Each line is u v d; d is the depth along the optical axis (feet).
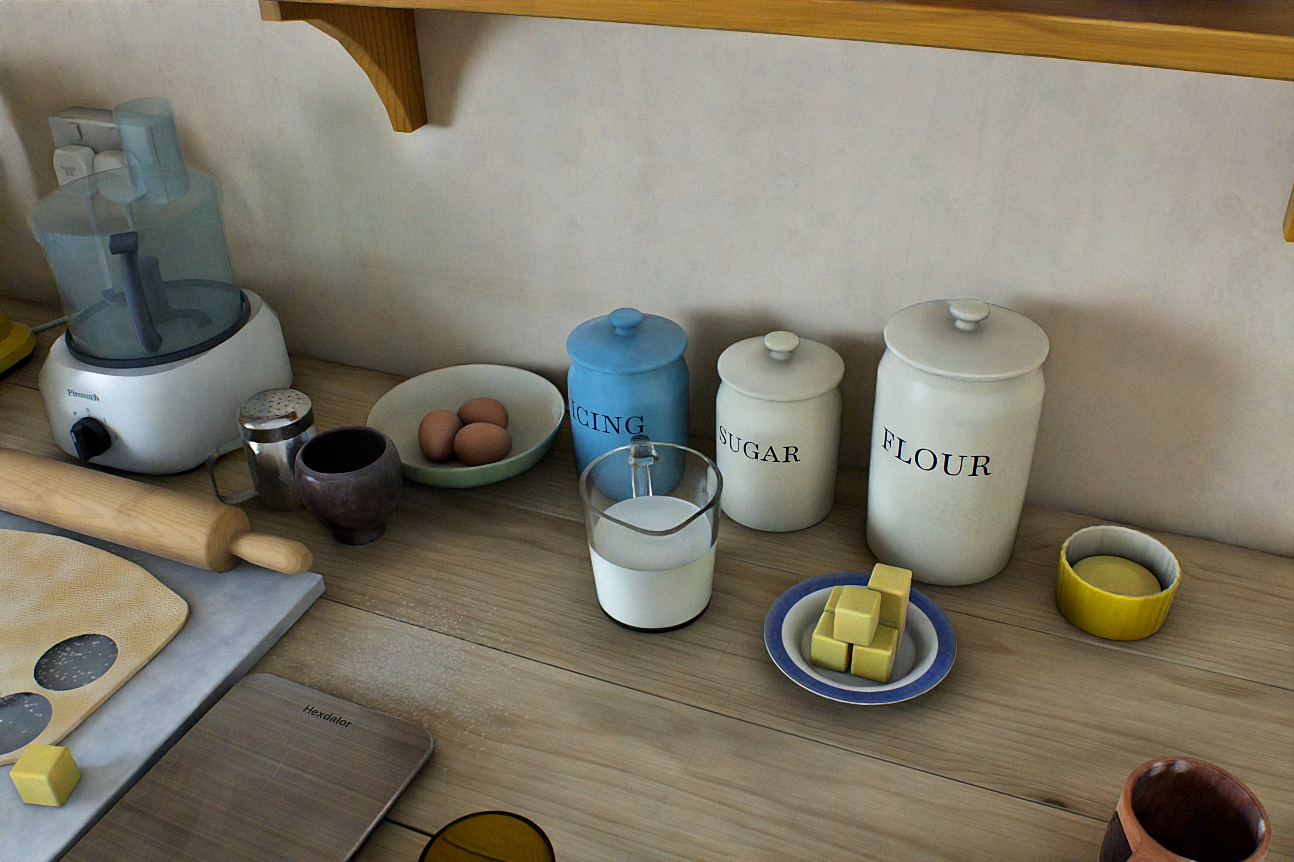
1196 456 3.151
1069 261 3.015
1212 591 3.037
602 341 3.285
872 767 2.582
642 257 3.531
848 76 2.995
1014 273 3.092
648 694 2.793
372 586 3.160
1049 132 2.866
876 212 3.159
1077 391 3.194
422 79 3.511
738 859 2.388
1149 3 2.134
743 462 3.207
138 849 2.368
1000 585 3.088
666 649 2.923
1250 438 3.062
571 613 3.047
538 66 3.334
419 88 3.497
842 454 3.614
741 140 3.206
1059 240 2.997
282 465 3.370
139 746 2.609
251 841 2.383
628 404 3.256
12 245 4.706
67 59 4.047
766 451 3.151
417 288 3.951
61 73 4.094
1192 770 2.194
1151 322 3.010
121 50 3.926
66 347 3.640
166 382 3.482
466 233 3.748
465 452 3.500
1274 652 2.837
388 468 3.195
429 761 2.633
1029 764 2.572
